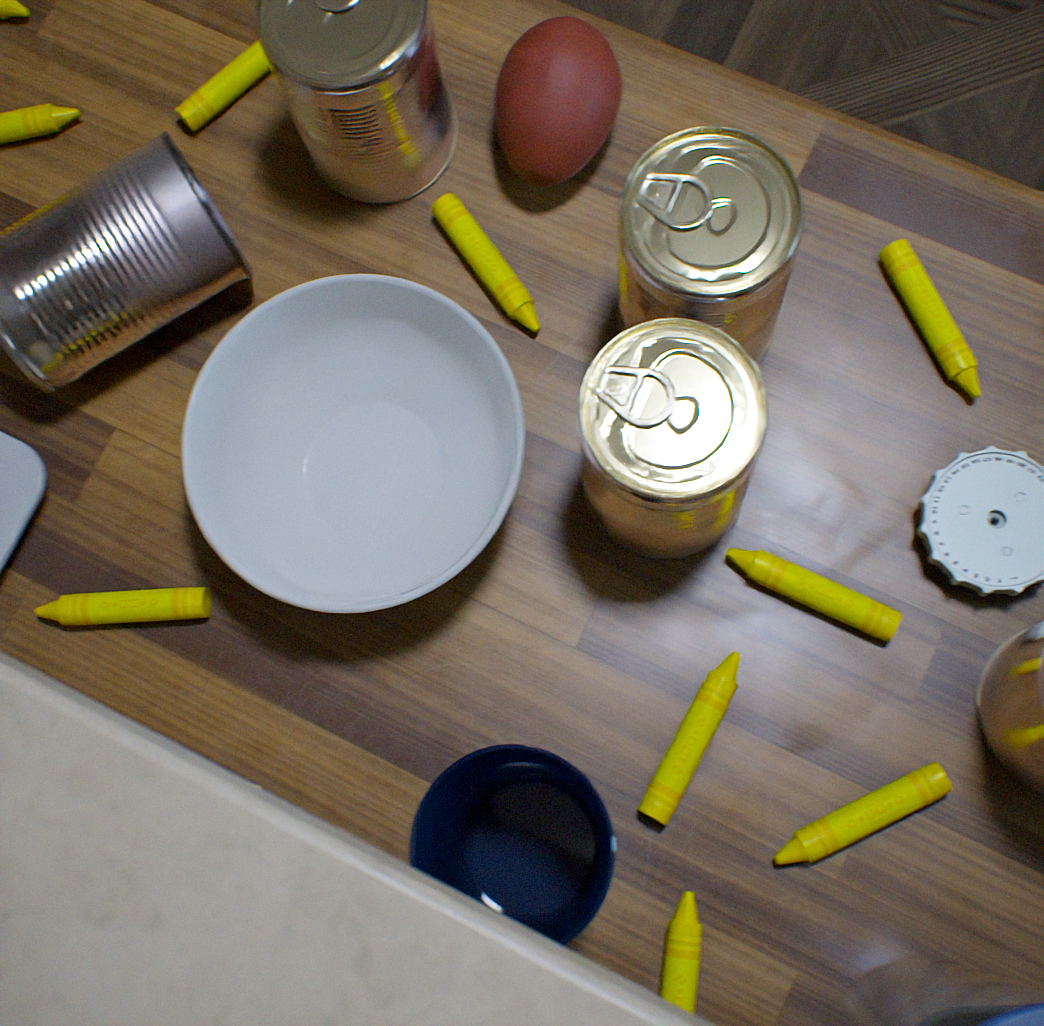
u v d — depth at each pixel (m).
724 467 0.525
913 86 1.638
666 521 0.556
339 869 0.226
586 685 0.618
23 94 0.709
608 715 0.615
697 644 0.618
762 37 1.669
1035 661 0.521
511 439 0.598
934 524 0.602
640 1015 0.217
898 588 0.616
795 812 0.599
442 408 0.640
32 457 0.645
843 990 0.581
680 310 0.556
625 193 0.551
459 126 0.684
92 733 0.235
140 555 0.649
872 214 0.656
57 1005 0.225
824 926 0.588
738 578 0.623
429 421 0.644
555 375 0.652
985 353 0.636
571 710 0.616
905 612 0.614
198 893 0.227
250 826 0.229
